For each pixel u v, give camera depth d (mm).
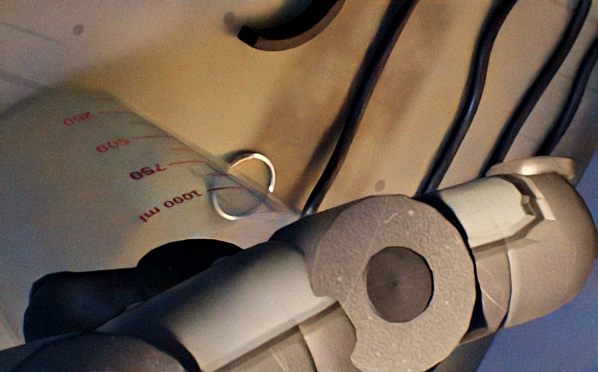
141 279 174
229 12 590
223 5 587
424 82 676
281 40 596
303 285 131
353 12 630
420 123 687
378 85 659
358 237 134
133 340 121
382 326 133
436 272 136
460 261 138
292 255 134
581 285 148
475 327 142
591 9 725
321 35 625
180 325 127
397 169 692
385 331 133
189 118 603
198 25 584
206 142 614
